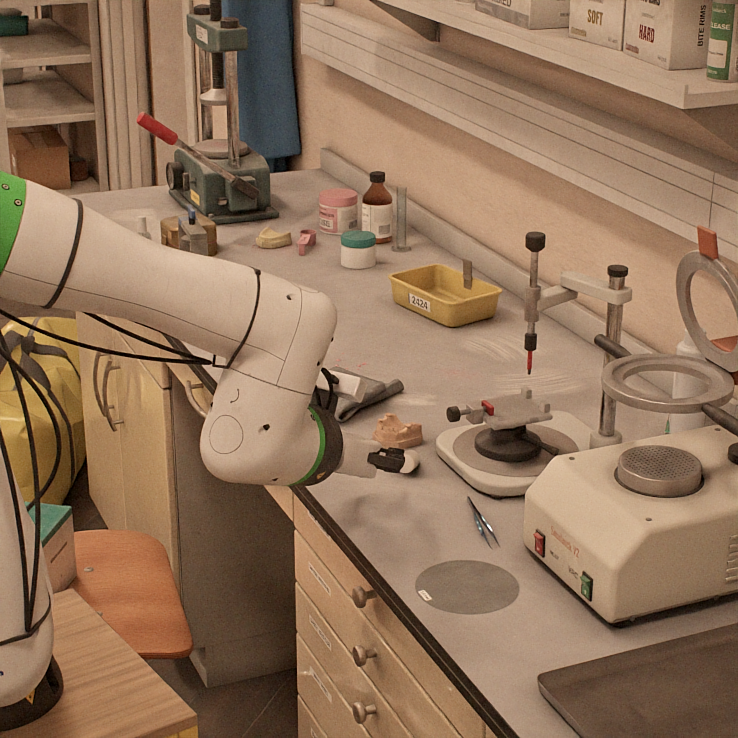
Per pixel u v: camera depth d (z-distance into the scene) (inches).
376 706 76.86
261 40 143.24
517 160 106.38
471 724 65.75
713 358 68.92
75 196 131.88
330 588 80.85
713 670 63.67
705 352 69.41
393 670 73.77
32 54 218.96
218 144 127.35
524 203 106.37
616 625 67.03
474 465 80.24
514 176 107.15
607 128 90.44
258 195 125.41
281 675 122.52
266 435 64.24
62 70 246.86
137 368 116.10
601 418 80.53
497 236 111.01
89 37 225.05
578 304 100.64
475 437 82.38
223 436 64.31
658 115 89.26
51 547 94.10
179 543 115.26
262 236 118.17
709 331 87.73
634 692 62.17
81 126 239.62
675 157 84.21
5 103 227.96
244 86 143.51
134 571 99.89
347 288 109.42
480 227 113.38
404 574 71.39
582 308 99.92
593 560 66.71
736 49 73.67
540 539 70.75
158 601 96.85
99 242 60.20
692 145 86.51
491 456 80.81
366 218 118.68
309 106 143.22
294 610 121.50
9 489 55.78
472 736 65.84
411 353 97.63
